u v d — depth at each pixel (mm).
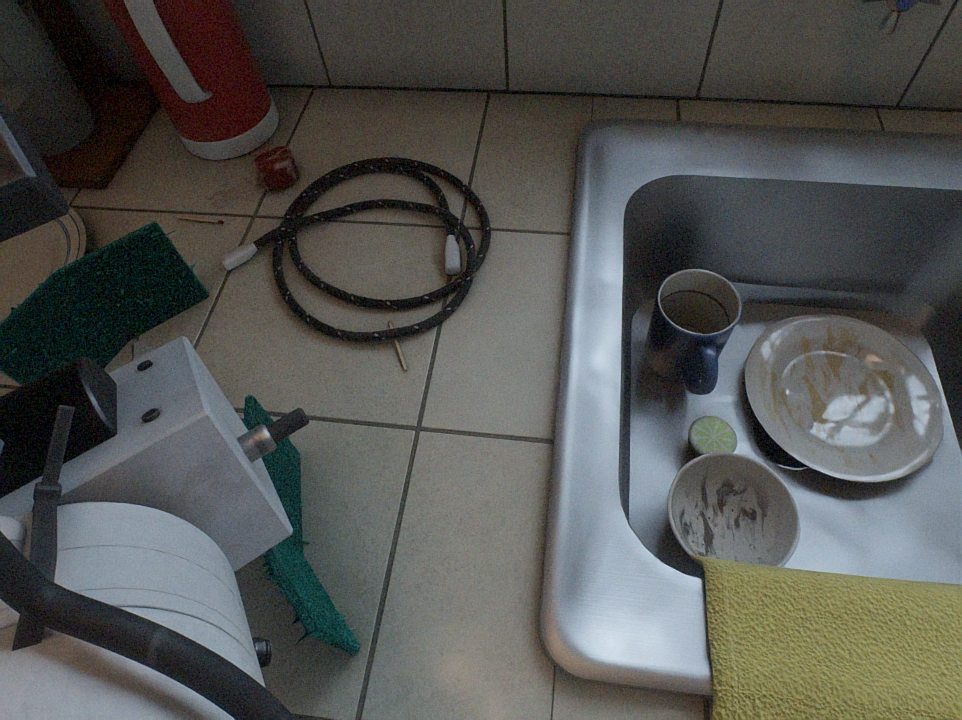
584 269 507
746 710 332
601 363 467
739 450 595
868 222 587
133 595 138
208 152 616
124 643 116
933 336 637
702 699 349
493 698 355
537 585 388
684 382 616
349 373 480
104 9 635
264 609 389
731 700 334
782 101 627
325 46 641
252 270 543
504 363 477
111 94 678
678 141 596
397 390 470
